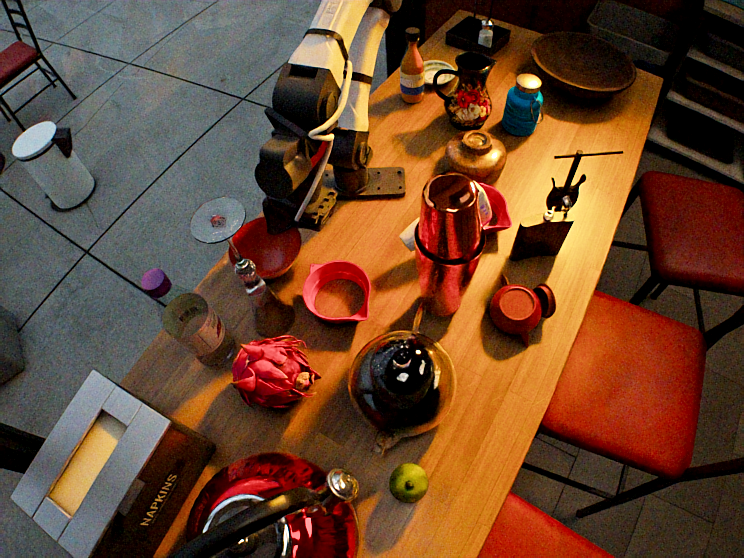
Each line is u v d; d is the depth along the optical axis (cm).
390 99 98.1
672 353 97.9
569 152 89.8
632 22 218.9
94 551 41.6
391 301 73.4
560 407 93.3
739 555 138.1
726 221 116.8
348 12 55.6
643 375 95.6
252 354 58.8
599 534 146.0
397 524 57.2
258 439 62.8
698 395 93.9
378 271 76.2
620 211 82.3
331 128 58.8
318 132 55.2
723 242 113.2
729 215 117.9
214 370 67.9
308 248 78.6
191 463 56.0
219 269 76.8
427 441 62.6
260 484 49.1
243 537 37.7
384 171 85.8
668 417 90.9
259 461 52.9
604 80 99.7
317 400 65.6
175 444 51.0
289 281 75.4
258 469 51.2
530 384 66.4
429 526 57.1
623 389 94.2
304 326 71.4
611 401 93.0
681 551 140.9
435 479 60.1
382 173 85.5
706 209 118.9
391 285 74.8
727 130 233.1
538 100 84.5
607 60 100.5
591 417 91.9
